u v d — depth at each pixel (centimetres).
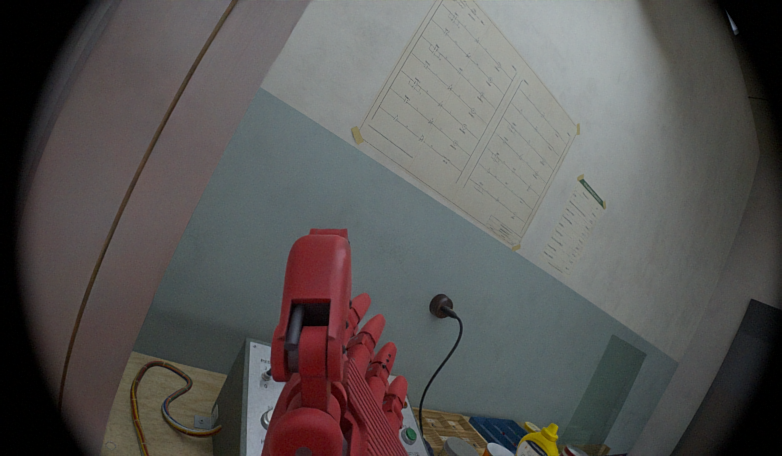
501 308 101.6
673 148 132.3
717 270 206.1
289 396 9.6
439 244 84.3
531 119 88.7
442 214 82.5
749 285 194.8
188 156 10.2
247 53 10.3
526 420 126.5
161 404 48.6
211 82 10.0
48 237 8.7
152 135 9.6
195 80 9.8
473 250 90.3
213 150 10.5
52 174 8.4
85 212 9.1
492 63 78.5
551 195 100.0
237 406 44.8
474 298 95.0
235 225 60.9
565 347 125.8
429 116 74.2
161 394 50.6
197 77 9.8
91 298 9.7
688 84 128.4
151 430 42.9
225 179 58.2
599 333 136.8
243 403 44.2
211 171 10.6
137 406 44.4
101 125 8.8
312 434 7.5
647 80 111.8
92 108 8.6
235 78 10.3
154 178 9.9
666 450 194.5
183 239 57.2
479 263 92.5
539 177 95.5
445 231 84.2
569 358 129.6
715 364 194.2
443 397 99.4
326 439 7.6
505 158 87.7
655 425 207.2
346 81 64.0
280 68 58.0
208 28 9.5
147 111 9.3
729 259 211.4
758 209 204.8
